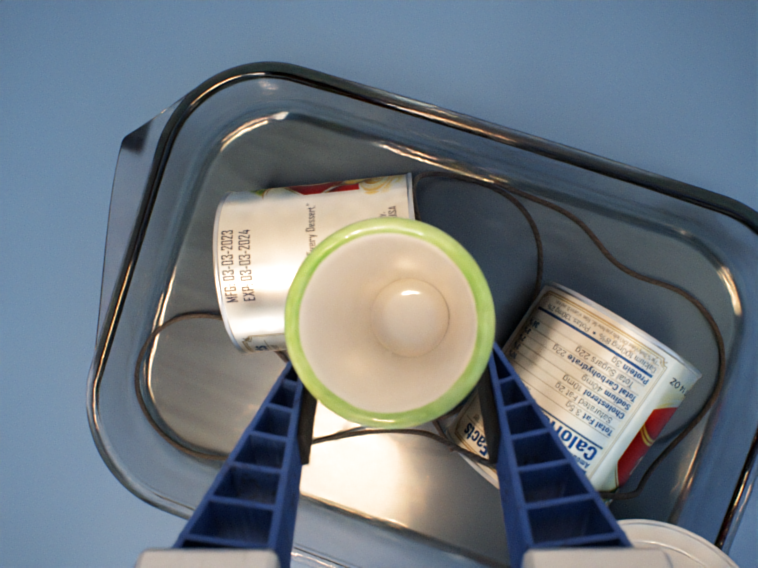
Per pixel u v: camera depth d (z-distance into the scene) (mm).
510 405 151
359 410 148
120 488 374
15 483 380
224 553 117
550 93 345
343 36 354
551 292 292
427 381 163
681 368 266
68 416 376
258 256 276
